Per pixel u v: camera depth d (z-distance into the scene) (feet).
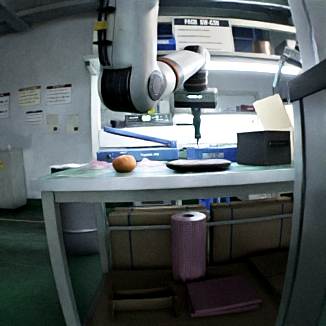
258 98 12.450
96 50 4.412
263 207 5.005
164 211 5.141
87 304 4.218
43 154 12.432
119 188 2.156
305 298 0.512
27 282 4.778
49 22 12.164
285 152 2.666
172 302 3.254
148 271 4.476
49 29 12.183
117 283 4.000
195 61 1.911
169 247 4.948
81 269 5.771
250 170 2.277
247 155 2.833
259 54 3.830
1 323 3.073
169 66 1.585
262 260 4.205
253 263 4.144
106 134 4.458
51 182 2.137
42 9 12.108
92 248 6.769
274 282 3.352
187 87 2.228
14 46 12.143
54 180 2.137
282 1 1.168
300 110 0.609
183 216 4.234
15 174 11.398
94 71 4.203
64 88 12.332
